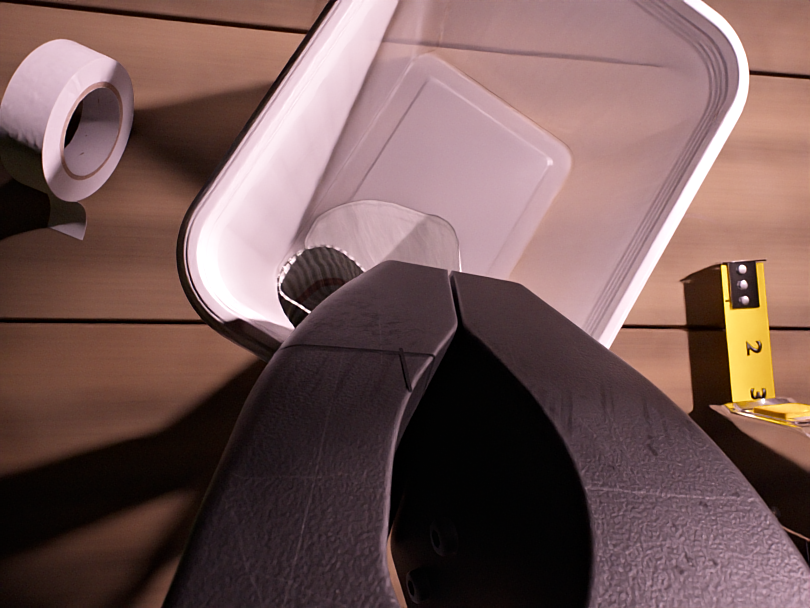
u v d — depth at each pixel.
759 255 0.307
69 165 0.231
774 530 0.058
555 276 0.232
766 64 0.312
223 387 0.258
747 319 0.292
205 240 0.165
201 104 0.261
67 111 0.201
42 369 0.245
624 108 0.243
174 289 0.256
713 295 0.301
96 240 0.251
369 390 0.064
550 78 0.252
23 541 0.242
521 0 0.221
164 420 0.253
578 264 0.218
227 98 0.263
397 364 0.070
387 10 0.200
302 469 0.052
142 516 0.250
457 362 0.087
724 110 0.192
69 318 0.249
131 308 0.252
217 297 0.165
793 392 0.307
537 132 0.288
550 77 0.251
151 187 0.256
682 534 0.055
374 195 0.271
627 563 0.051
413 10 0.231
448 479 0.094
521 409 0.072
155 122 0.257
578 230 0.237
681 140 0.202
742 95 0.191
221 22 0.265
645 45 0.210
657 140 0.220
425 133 0.276
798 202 0.312
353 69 0.201
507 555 0.075
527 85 0.264
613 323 0.180
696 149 0.193
